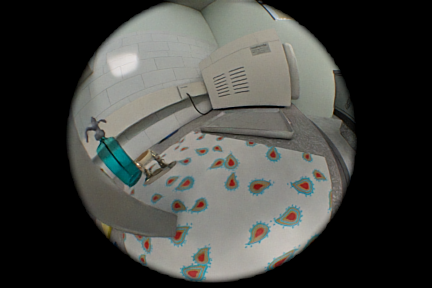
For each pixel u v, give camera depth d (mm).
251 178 85
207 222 52
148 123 303
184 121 461
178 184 108
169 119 387
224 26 265
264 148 119
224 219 51
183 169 137
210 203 72
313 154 56
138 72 185
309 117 167
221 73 339
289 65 118
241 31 258
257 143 137
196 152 175
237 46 186
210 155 152
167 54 247
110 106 134
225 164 121
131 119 210
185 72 379
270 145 120
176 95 347
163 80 301
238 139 170
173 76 334
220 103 480
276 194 53
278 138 125
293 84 156
